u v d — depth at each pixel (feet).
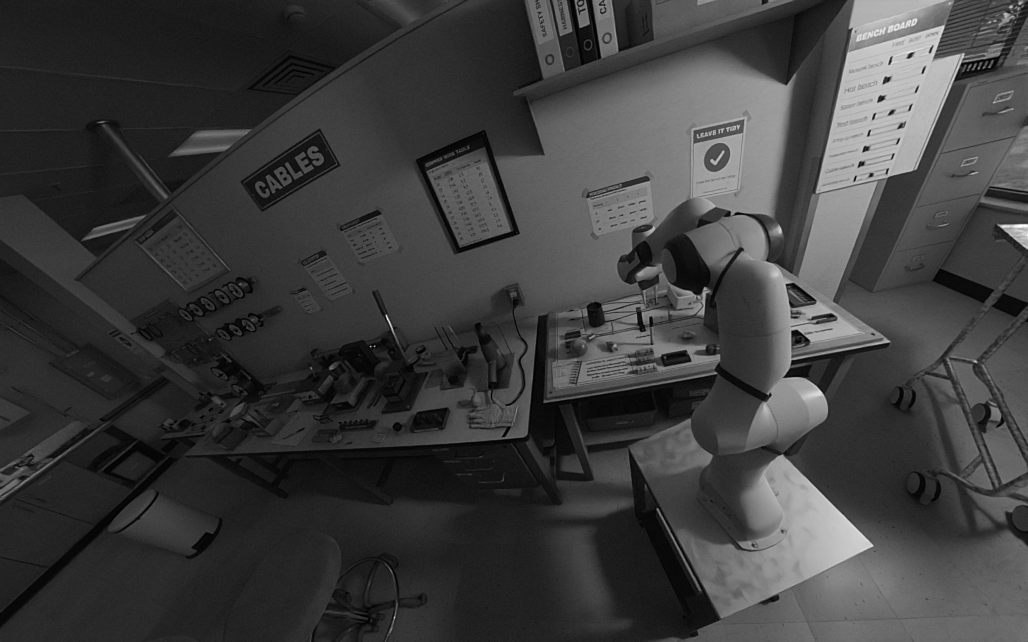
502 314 5.129
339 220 4.215
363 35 5.703
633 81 2.888
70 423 8.670
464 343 5.094
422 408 4.041
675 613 3.184
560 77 2.274
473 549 4.613
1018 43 3.709
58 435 8.358
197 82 4.659
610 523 4.310
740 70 2.696
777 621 2.803
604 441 4.789
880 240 5.499
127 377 10.194
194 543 6.079
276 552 3.266
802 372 4.989
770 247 1.379
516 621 3.625
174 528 5.784
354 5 4.664
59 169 4.812
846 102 2.502
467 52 2.842
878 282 5.773
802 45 2.378
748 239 1.383
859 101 2.478
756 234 1.378
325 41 5.325
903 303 5.431
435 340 5.535
